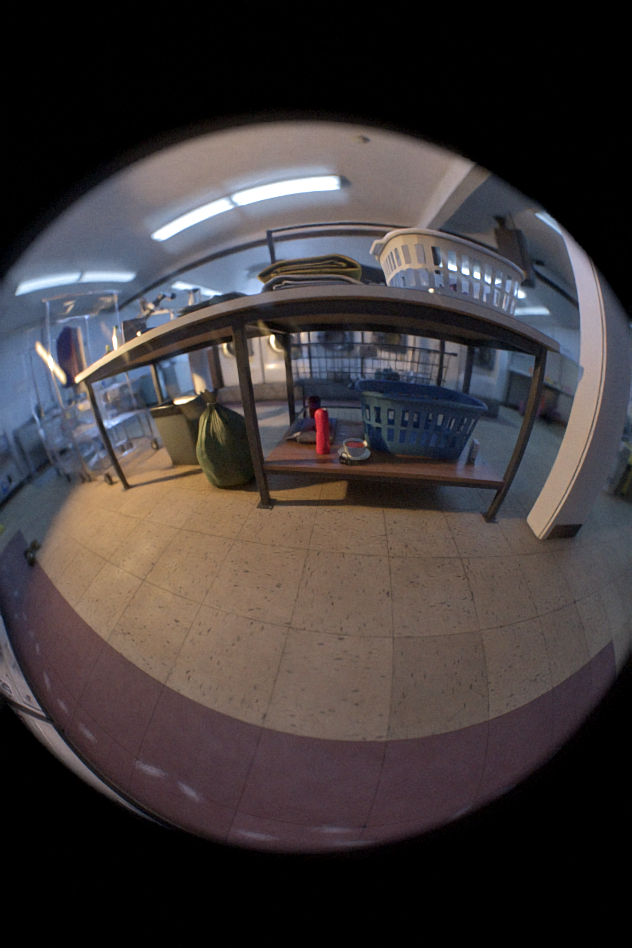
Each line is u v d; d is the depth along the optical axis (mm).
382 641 491
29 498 1276
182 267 2249
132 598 593
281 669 448
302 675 433
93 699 228
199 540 850
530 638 336
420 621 519
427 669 394
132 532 887
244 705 357
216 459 1008
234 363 2809
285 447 1026
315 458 915
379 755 220
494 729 159
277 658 474
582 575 384
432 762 157
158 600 604
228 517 966
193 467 1408
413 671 400
